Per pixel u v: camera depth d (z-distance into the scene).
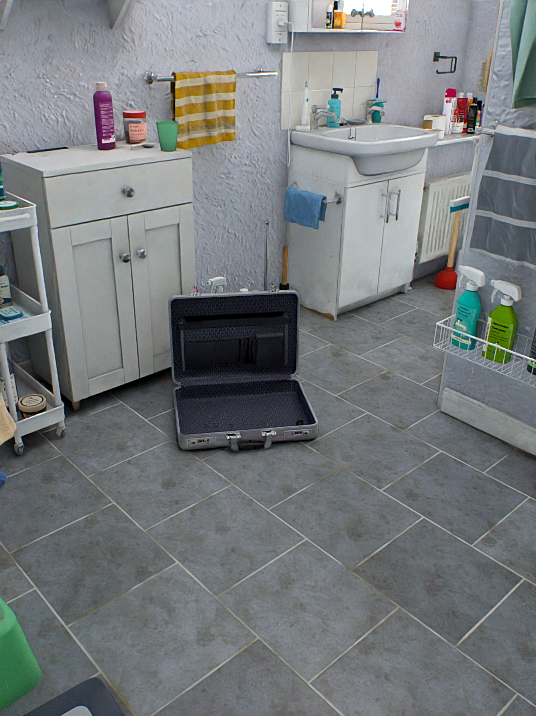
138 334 2.299
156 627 1.485
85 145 2.238
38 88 2.092
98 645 1.438
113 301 2.190
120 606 1.535
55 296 2.061
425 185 3.173
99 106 2.096
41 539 1.725
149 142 2.240
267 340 2.338
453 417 2.293
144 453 2.073
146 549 1.702
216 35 2.459
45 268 2.054
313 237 2.954
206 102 2.429
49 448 2.085
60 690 1.339
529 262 1.836
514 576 1.644
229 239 2.860
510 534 1.779
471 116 3.395
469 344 2.076
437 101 3.497
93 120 2.254
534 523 1.820
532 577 1.642
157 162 2.107
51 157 2.043
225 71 2.449
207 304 2.278
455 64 3.379
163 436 2.159
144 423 2.225
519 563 1.684
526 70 1.751
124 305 2.216
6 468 1.989
